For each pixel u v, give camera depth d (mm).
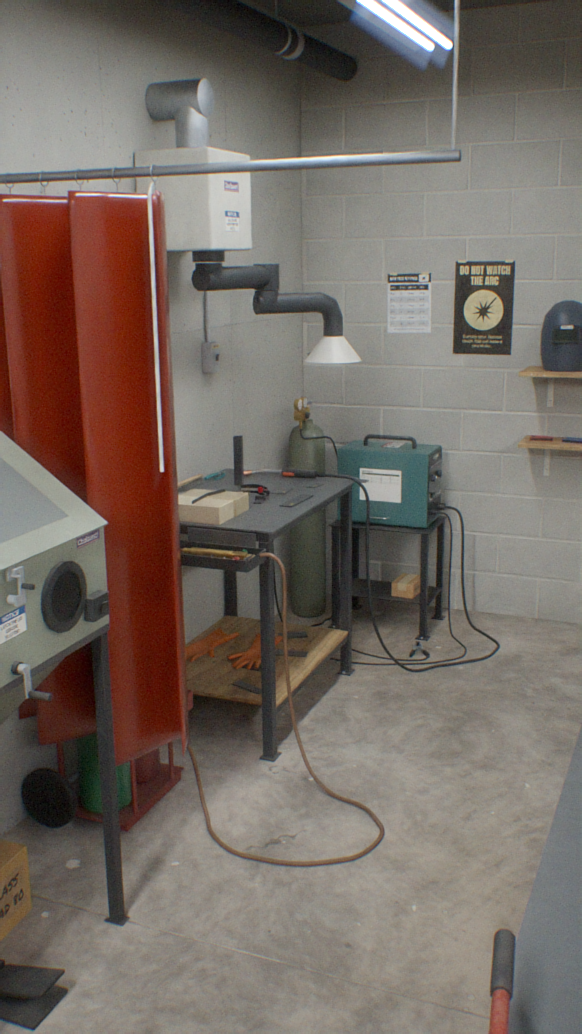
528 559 4976
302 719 3967
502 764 3595
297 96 4836
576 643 4708
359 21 4679
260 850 3091
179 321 3958
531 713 3993
